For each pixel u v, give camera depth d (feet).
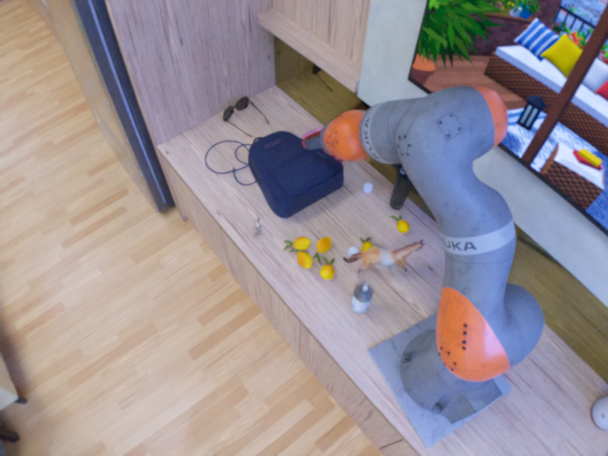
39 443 4.656
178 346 5.517
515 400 3.571
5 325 5.502
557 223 3.071
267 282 4.215
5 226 6.444
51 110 8.033
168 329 5.642
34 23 10.053
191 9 4.139
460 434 3.411
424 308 4.072
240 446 4.850
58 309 5.704
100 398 5.061
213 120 5.415
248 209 4.654
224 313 5.808
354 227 4.568
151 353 5.442
